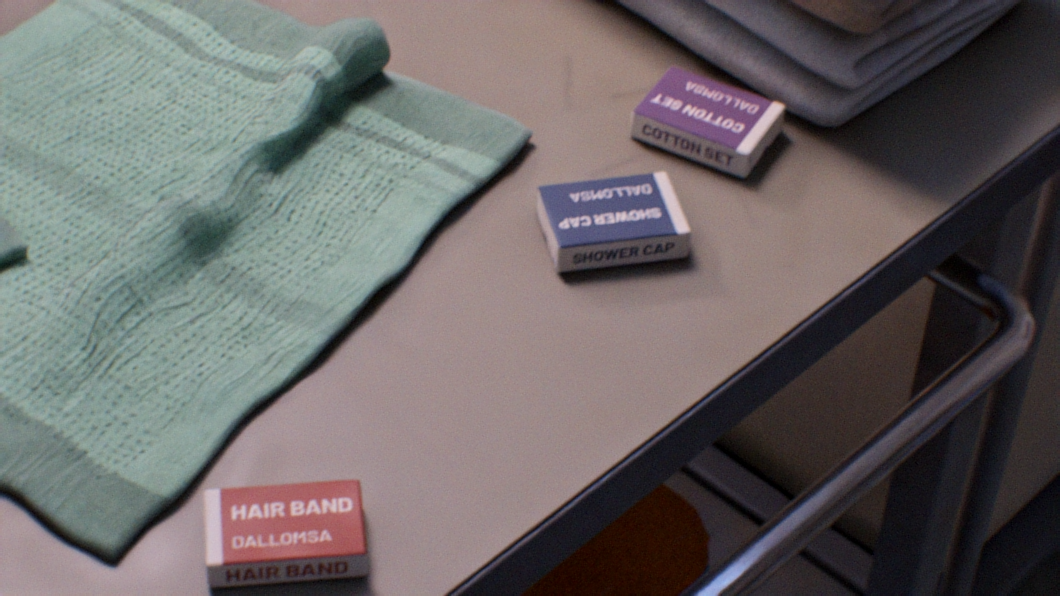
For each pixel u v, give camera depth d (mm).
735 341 1076
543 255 1117
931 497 1553
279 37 1231
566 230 1103
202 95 1193
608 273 1108
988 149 1195
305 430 1020
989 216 1198
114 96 1191
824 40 1173
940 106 1221
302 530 954
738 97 1190
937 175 1176
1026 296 1577
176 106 1185
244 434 1017
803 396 1869
